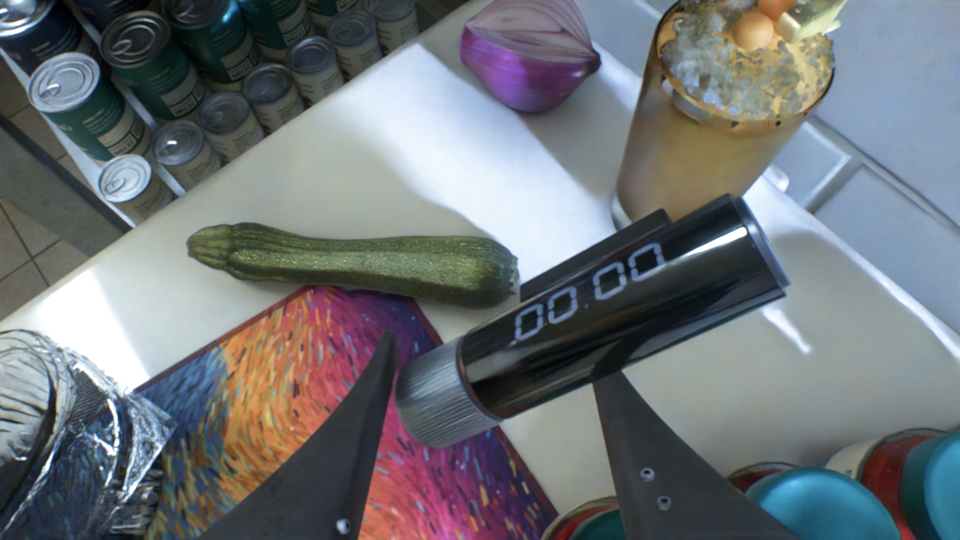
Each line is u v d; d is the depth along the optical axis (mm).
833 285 343
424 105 403
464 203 373
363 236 368
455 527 301
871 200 456
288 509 129
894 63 377
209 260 327
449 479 310
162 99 676
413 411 179
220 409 328
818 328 334
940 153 390
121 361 344
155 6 734
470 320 344
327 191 381
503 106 400
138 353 345
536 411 323
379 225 370
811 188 497
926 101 376
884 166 429
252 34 736
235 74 716
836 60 407
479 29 368
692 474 131
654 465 134
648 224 165
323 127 400
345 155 391
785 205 364
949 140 380
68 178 439
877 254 485
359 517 141
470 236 330
